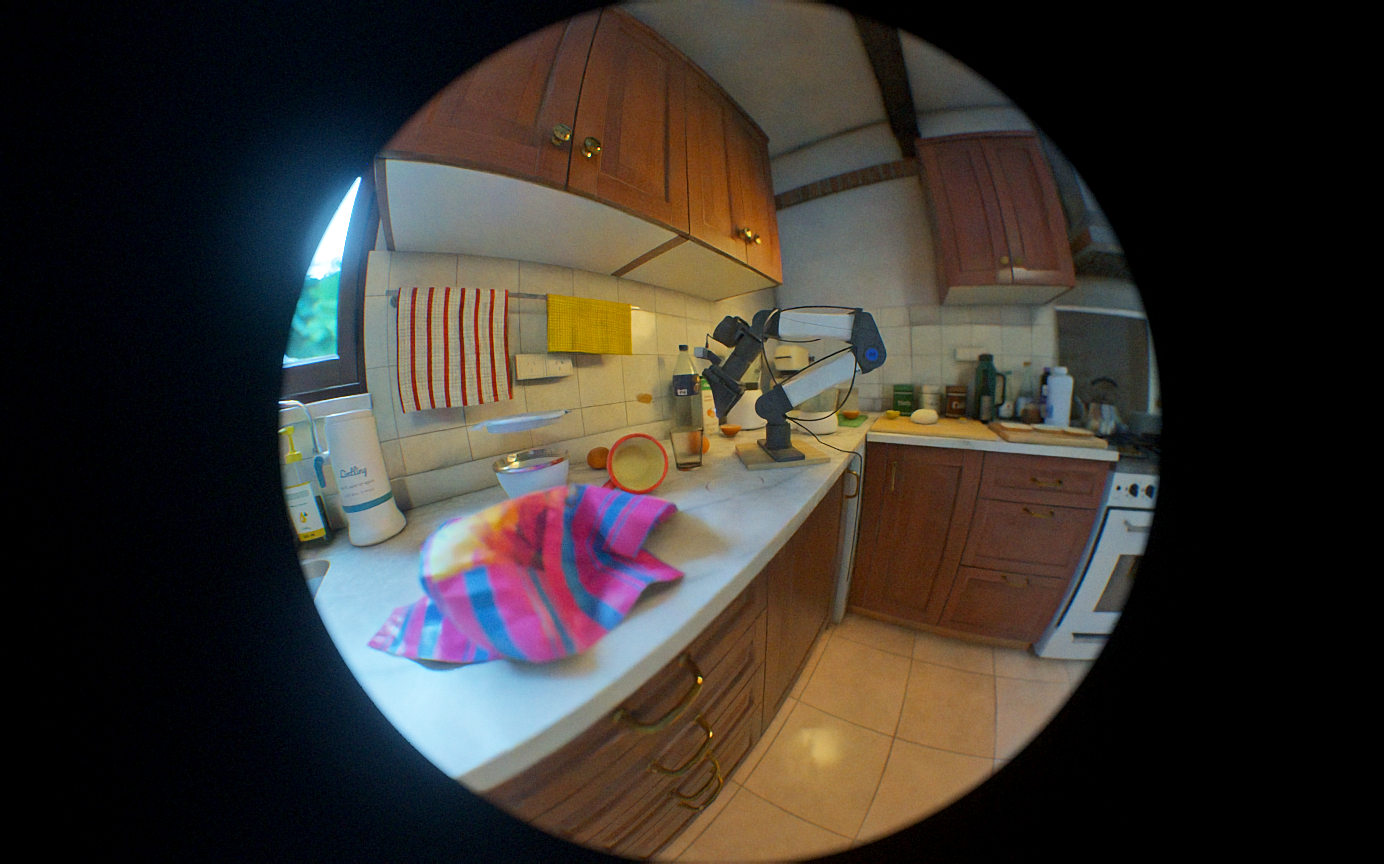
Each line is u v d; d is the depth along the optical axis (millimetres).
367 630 117
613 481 452
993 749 326
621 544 274
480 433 517
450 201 266
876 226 1166
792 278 1520
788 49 588
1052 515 524
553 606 182
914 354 1204
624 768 189
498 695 117
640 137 416
